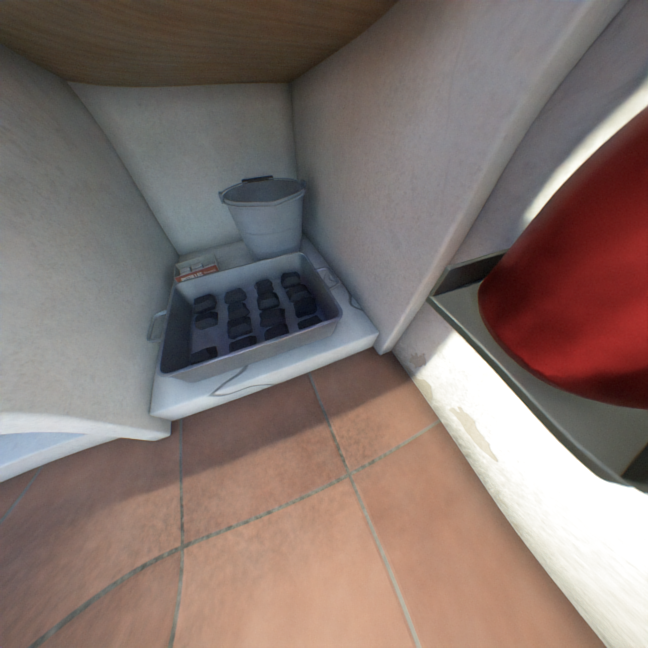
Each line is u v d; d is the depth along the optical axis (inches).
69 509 9.40
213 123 16.05
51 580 8.00
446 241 7.57
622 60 3.53
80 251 9.20
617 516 5.34
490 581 7.66
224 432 12.88
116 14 6.07
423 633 6.88
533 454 7.09
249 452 12.08
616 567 5.84
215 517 9.58
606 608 6.55
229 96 14.95
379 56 6.82
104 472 10.63
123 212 13.99
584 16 3.25
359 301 17.43
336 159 13.24
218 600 7.43
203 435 12.69
